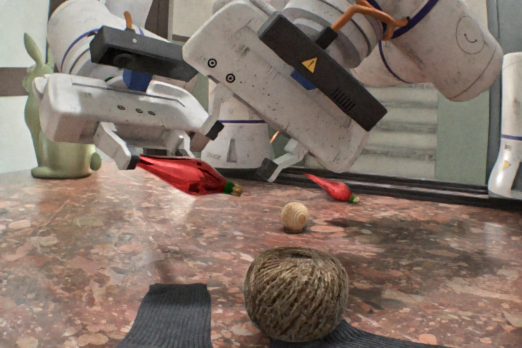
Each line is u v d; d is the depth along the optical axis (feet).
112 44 1.122
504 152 2.299
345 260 1.504
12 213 2.039
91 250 1.551
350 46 1.174
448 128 4.905
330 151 1.285
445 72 1.313
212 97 1.195
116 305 1.103
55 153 3.140
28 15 3.890
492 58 1.246
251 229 1.915
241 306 1.138
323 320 0.871
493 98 4.583
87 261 1.429
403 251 1.581
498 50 1.263
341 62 1.274
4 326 0.893
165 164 1.210
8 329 0.883
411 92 10.580
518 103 2.134
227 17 1.114
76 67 1.349
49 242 1.609
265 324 0.887
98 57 1.147
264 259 0.950
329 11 1.118
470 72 1.270
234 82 1.157
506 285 1.167
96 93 1.245
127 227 1.896
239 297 1.198
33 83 1.159
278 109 1.209
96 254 1.510
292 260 0.931
